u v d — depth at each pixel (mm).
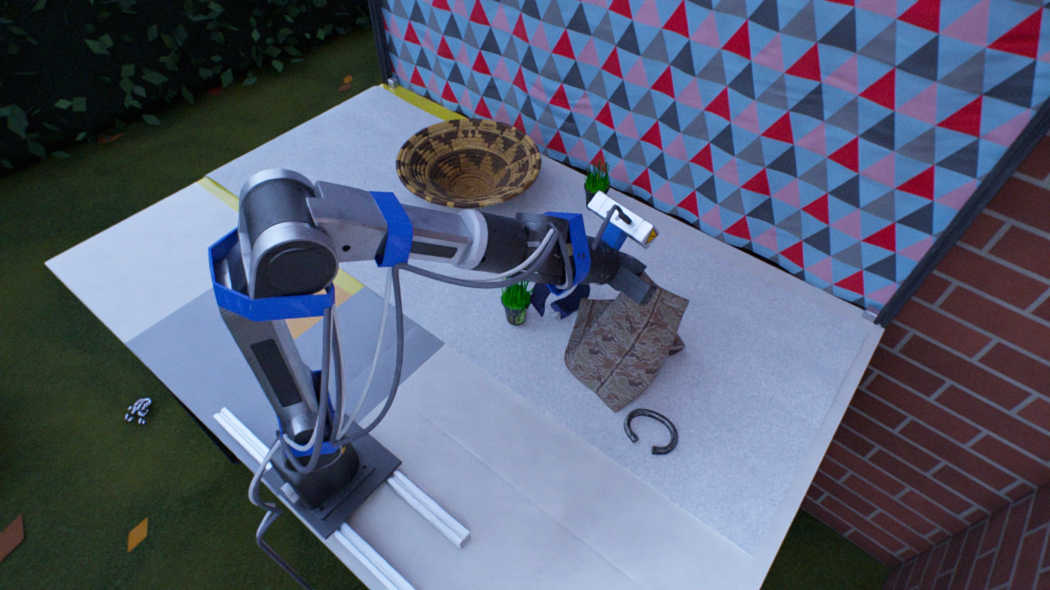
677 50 922
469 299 974
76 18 2288
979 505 1177
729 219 1045
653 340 807
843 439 1320
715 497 762
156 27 2473
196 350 901
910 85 742
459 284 494
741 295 992
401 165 1085
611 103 1063
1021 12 635
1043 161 773
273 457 672
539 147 1242
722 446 809
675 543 726
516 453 800
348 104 1345
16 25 2161
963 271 926
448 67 1274
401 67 1376
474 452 800
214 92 2881
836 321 960
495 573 699
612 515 747
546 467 788
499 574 699
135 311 949
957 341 1002
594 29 996
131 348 901
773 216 997
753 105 888
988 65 681
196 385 861
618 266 689
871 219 878
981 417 1057
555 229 569
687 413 842
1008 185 816
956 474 1169
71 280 990
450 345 913
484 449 803
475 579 694
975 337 976
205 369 879
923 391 1106
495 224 543
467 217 539
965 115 726
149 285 986
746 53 853
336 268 451
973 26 666
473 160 1176
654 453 793
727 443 812
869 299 972
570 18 1007
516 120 1253
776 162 929
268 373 534
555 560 710
